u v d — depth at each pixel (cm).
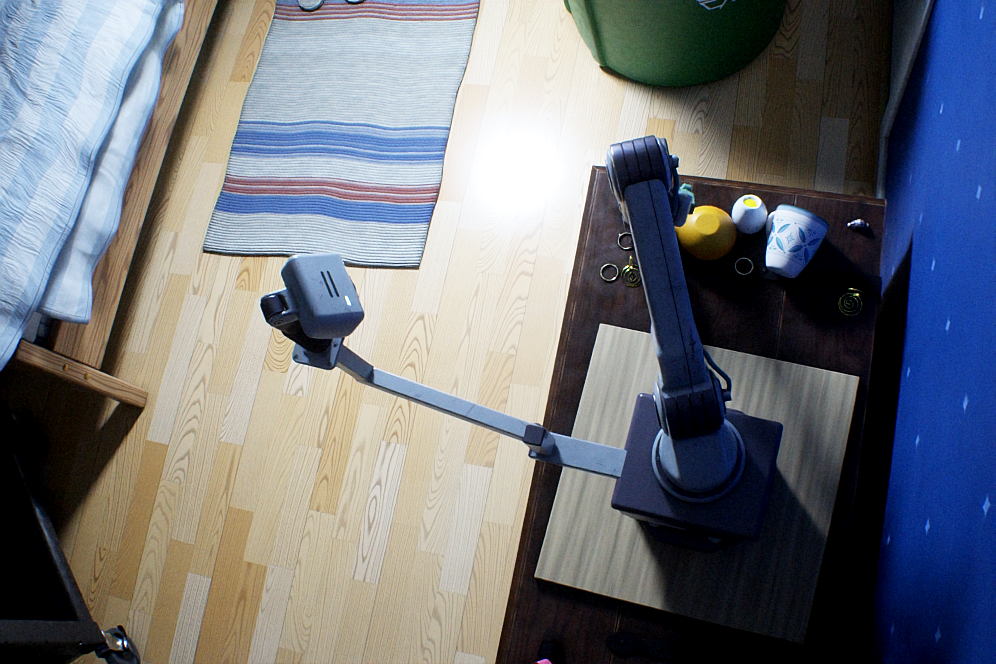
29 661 196.0
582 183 221.2
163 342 232.4
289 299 103.1
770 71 219.6
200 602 212.3
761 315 153.8
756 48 215.0
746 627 140.1
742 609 141.0
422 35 240.6
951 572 96.9
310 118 240.6
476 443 209.6
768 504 144.4
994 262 98.2
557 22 234.5
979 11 116.9
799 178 211.1
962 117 123.5
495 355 214.2
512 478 206.0
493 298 217.9
